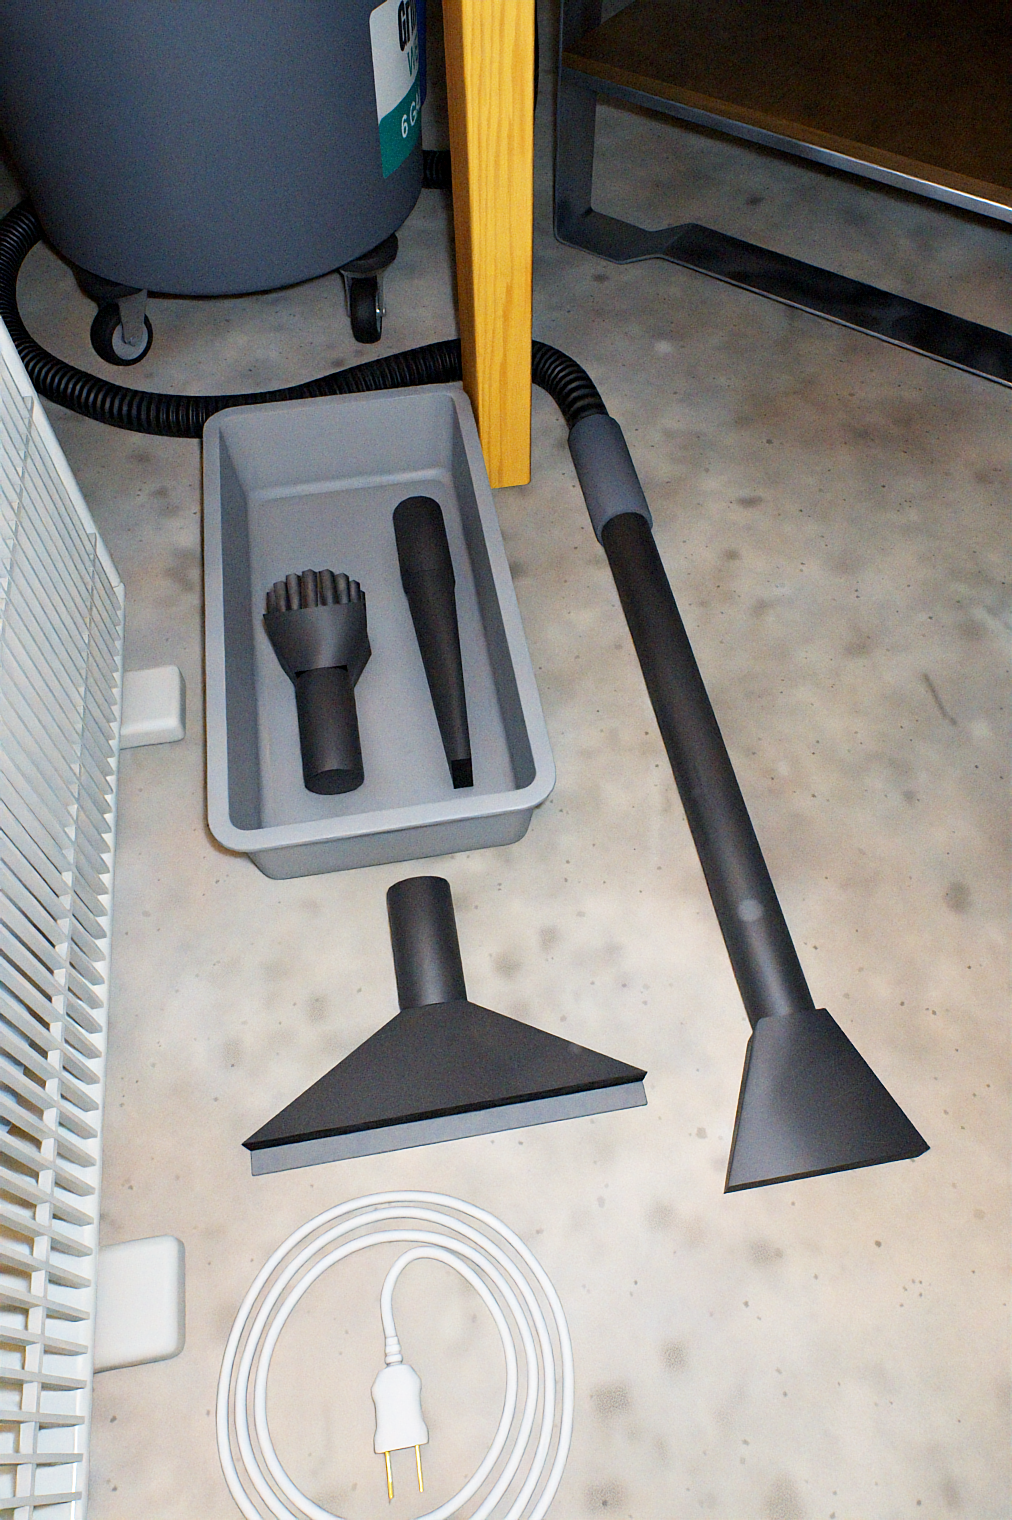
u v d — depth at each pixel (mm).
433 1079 514
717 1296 485
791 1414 459
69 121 690
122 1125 530
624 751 654
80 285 935
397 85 755
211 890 602
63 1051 466
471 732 659
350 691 637
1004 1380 466
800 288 876
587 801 634
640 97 819
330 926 589
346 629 638
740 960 547
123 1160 520
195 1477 448
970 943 582
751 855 572
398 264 950
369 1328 479
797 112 773
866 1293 486
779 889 601
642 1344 475
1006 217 726
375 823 546
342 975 573
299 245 771
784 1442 454
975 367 816
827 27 850
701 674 687
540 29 1212
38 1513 413
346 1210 503
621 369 864
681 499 779
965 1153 520
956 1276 489
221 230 744
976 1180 513
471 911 594
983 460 800
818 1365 470
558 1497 444
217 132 689
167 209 729
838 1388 465
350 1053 519
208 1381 468
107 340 835
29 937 454
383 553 746
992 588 728
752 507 774
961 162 732
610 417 774
